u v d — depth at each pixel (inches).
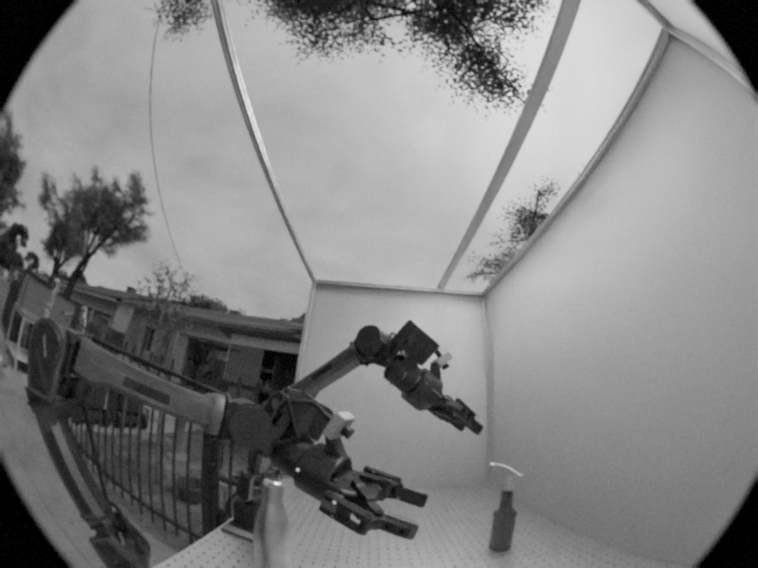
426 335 16.59
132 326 237.24
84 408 4.92
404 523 6.79
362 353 18.66
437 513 24.04
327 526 19.36
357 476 10.24
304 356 44.16
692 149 6.07
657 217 11.50
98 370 5.23
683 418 6.75
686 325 8.54
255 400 43.36
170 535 23.29
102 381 5.24
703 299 7.06
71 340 4.31
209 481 34.11
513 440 30.85
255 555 8.75
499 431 35.81
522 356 33.55
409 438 38.36
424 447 37.64
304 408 11.82
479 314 49.38
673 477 5.19
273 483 12.07
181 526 26.25
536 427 26.22
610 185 16.86
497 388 39.92
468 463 36.15
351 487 8.79
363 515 6.61
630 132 12.42
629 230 15.04
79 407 41.50
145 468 46.96
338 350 45.05
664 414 8.77
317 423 11.77
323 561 12.53
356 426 39.02
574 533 11.63
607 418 15.05
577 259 23.07
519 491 24.81
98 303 265.64
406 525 6.68
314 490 8.62
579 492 14.57
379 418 39.84
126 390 6.01
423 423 39.63
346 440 37.78
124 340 223.84
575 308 23.04
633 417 11.97
